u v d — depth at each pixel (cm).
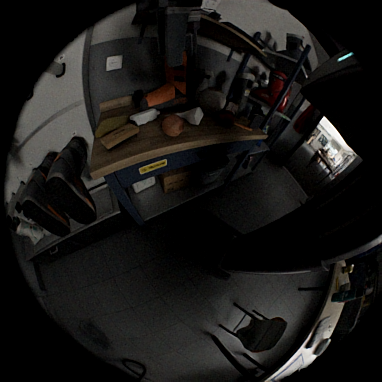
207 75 47.7
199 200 119.8
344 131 11.7
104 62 14.4
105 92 29.7
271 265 30.2
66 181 16.9
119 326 29.2
